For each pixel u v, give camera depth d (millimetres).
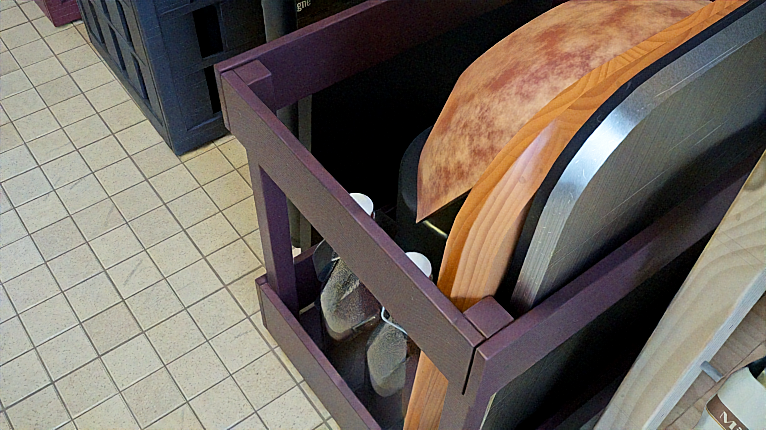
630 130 325
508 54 488
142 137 1024
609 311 592
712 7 416
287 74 580
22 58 1121
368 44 616
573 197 339
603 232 412
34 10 1197
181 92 933
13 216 929
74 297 857
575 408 677
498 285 426
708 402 529
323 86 615
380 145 768
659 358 480
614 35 442
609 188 362
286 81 584
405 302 448
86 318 840
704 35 366
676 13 452
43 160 990
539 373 566
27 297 855
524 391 574
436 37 691
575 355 623
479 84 491
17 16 1186
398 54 671
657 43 396
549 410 737
